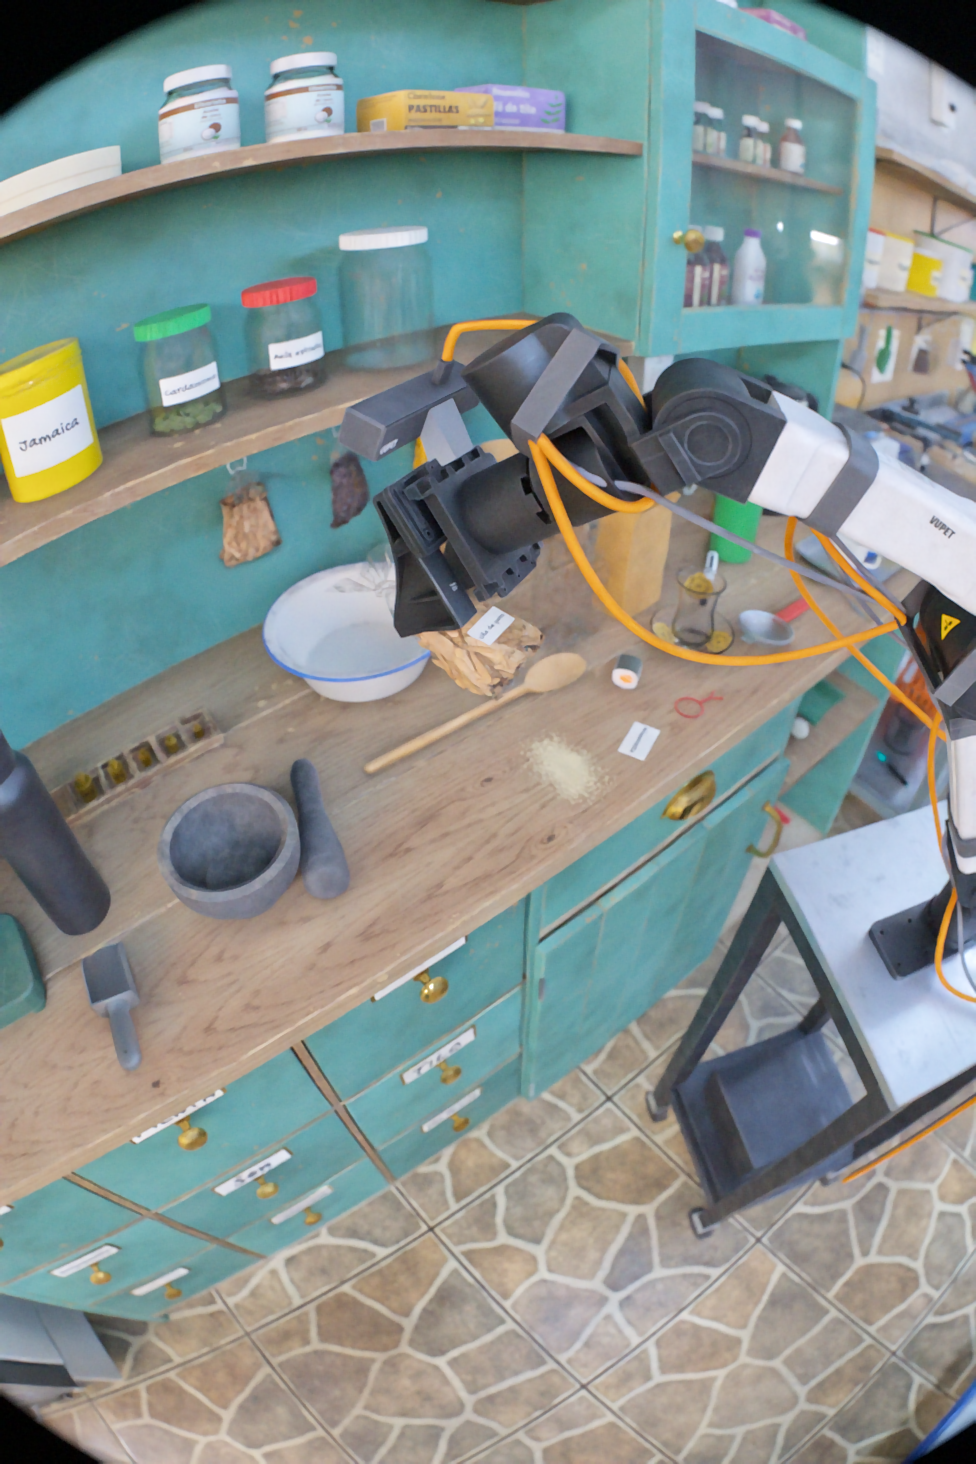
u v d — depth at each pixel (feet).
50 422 1.648
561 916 2.919
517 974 2.990
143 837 2.381
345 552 3.302
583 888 2.895
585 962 3.256
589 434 1.235
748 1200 2.946
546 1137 4.389
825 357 3.696
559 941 2.919
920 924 2.198
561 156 2.320
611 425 1.257
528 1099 4.273
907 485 1.172
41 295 1.704
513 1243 3.868
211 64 1.441
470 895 2.252
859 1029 2.003
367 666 2.991
